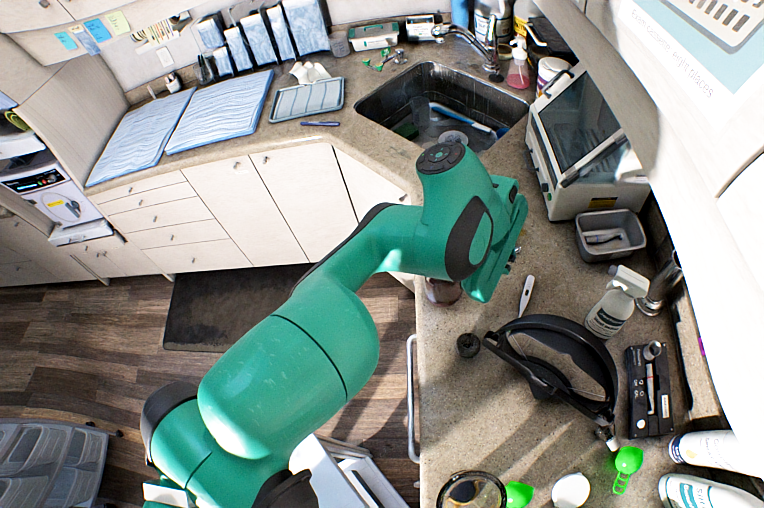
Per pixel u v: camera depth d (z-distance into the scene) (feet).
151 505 0.955
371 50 4.757
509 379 2.504
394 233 1.719
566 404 2.339
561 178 2.663
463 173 1.586
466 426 2.394
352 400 5.510
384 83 4.313
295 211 5.227
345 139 3.885
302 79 4.421
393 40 4.644
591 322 2.460
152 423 1.014
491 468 2.219
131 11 3.257
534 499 2.046
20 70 3.485
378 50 4.732
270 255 6.202
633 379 2.223
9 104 3.380
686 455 1.787
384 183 3.932
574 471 2.085
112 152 4.734
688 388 2.109
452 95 4.677
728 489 1.442
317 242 5.885
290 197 4.972
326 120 4.094
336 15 4.669
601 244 2.879
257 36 4.601
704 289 0.957
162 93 5.372
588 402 2.010
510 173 3.370
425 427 2.434
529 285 2.785
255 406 0.908
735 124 0.703
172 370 6.109
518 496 1.923
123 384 6.063
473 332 2.714
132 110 5.371
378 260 1.800
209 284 6.843
